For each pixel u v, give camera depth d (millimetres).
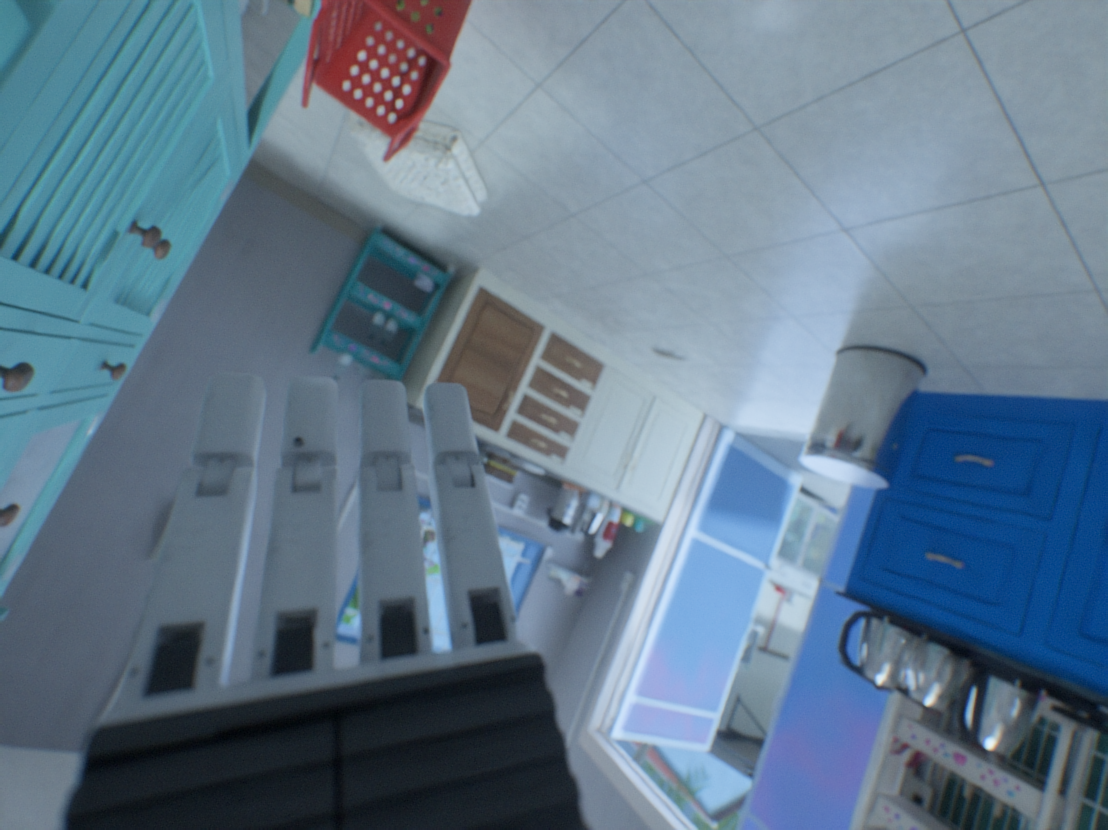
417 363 2994
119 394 2489
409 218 2555
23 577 2367
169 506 2619
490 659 101
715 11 971
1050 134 929
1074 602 1464
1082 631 1434
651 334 2668
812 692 2528
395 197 2386
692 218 1600
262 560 2843
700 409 3632
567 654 3837
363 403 154
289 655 102
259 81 1911
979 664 1606
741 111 1156
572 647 3826
